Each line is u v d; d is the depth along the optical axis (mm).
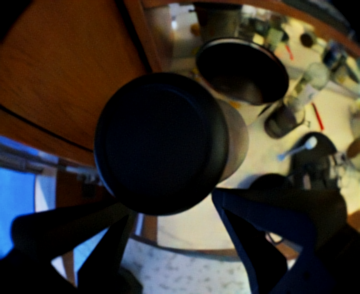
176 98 59
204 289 318
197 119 57
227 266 336
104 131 64
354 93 320
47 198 676
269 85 293
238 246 55
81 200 955
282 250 970
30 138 74
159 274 351
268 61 259
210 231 352
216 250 1092
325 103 392
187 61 454
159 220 376
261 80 317
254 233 56
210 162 54
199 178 55
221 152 54
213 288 315
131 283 338
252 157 389
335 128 359
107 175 63
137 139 61
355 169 293
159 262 365
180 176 58
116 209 62
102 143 64
